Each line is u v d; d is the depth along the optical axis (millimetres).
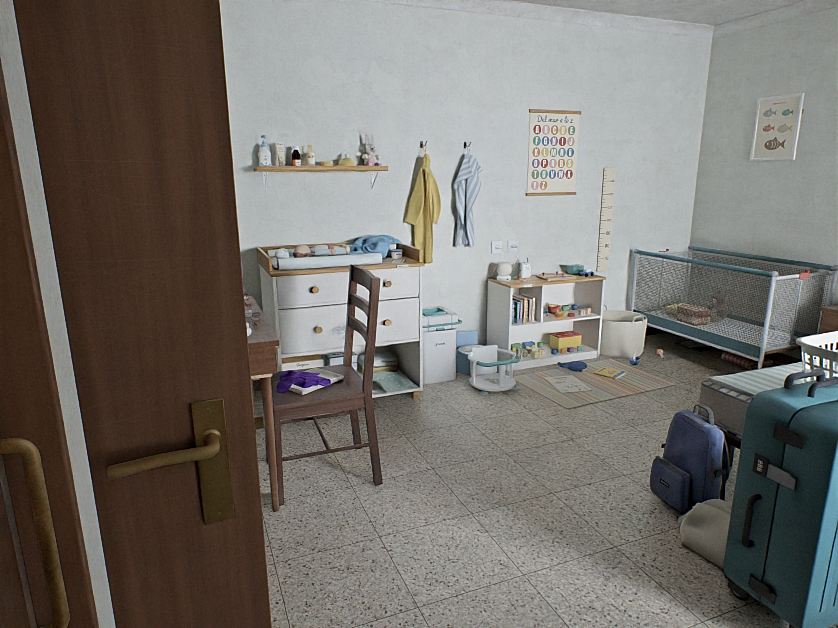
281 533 2233
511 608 1842
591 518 2318
